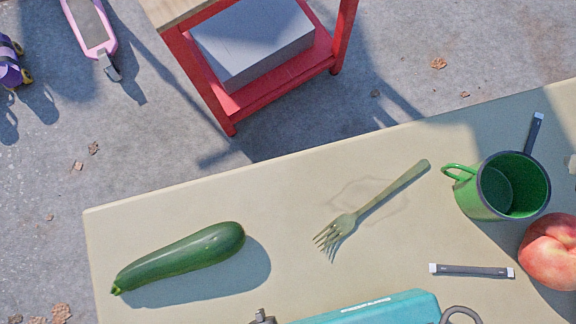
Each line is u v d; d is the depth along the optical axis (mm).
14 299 1240
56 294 1237
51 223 1287
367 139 558
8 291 1246
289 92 1345
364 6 1402
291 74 1198
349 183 545
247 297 519
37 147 1346
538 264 454
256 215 542
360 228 532
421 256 520
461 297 507
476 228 524
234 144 1314
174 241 540
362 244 527
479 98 1307
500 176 533
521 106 557
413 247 523
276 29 1122
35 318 1221
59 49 1424
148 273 493
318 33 1224
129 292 528
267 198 546
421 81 1330
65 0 1386
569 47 1331
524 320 497
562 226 450
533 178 478
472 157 545
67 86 1391
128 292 528
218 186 554
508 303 502
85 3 1380
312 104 1331
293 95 1342
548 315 497
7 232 1287
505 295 504
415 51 1355
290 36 1115
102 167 1320
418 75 1335
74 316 1219
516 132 549
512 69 1324
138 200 555
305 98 1337
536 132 541
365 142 557
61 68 1407
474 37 1355
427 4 1391
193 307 520
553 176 534
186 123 1339
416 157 549
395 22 1382
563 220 455
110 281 532
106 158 1326
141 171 1310
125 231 546
